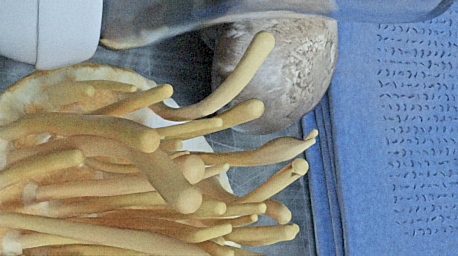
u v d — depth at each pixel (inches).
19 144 9.26
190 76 11.80
